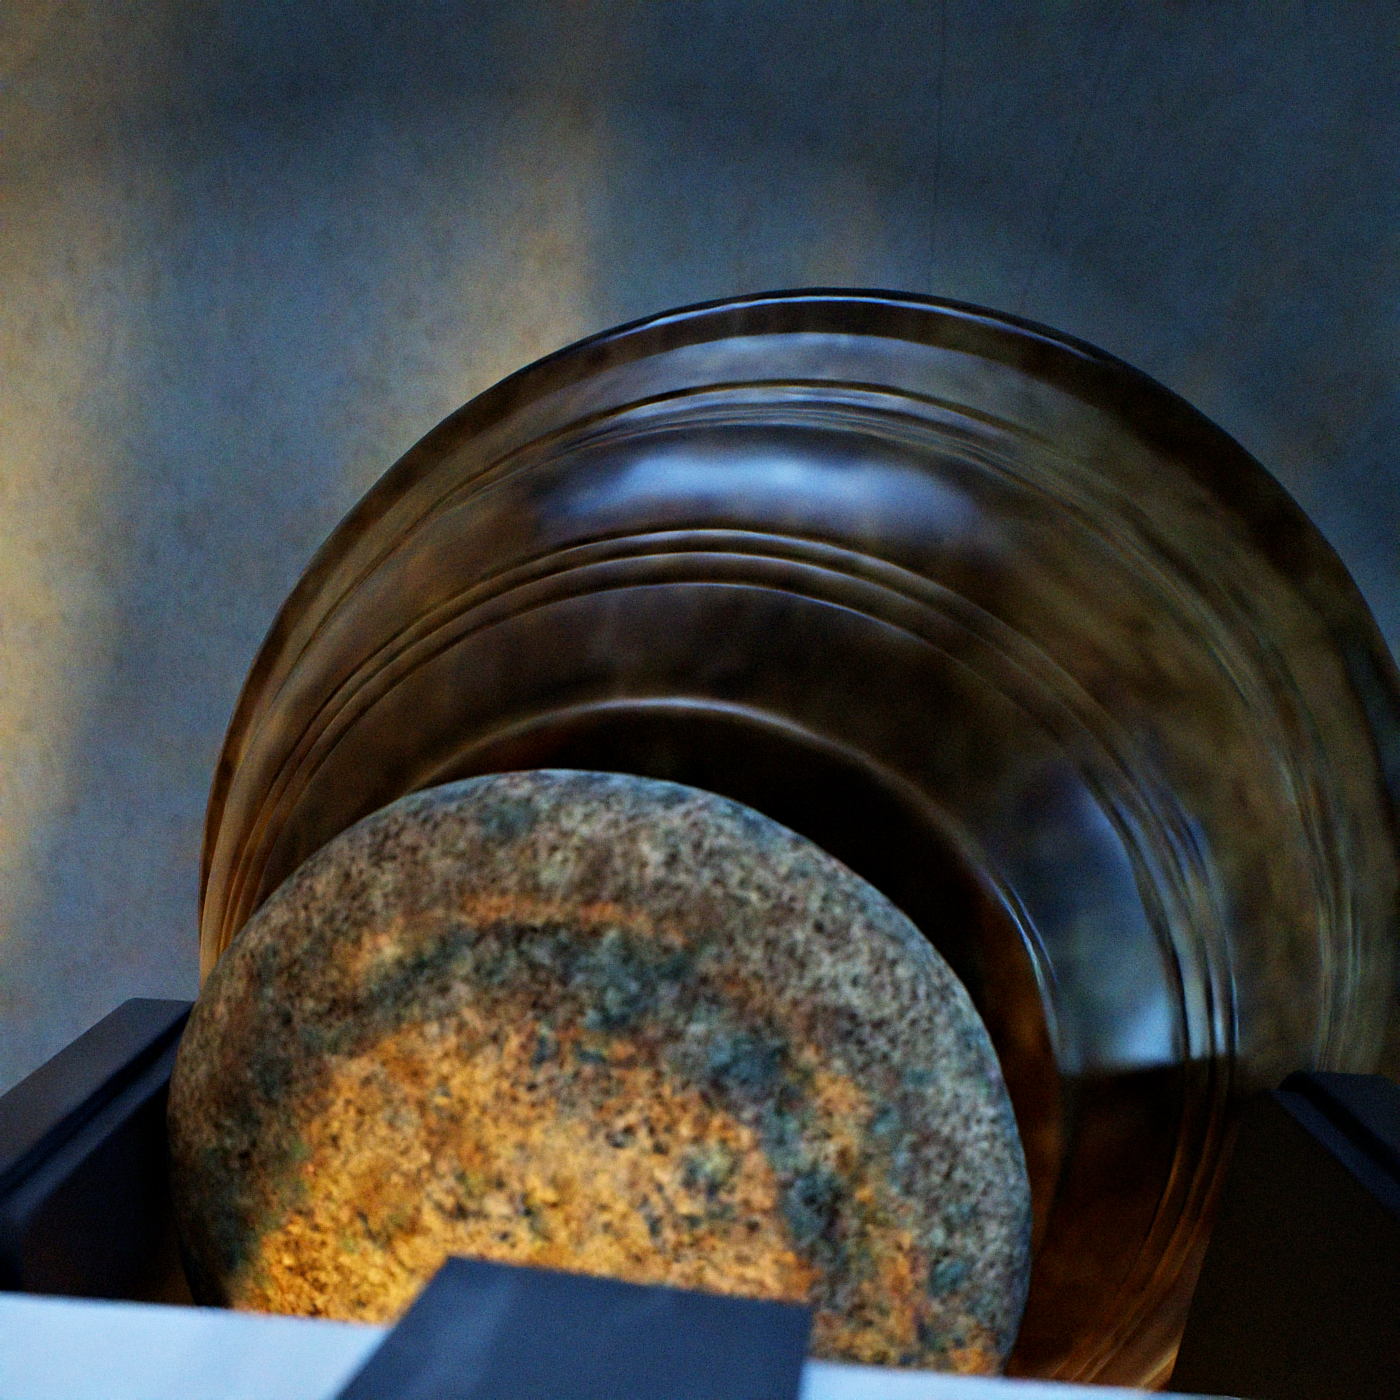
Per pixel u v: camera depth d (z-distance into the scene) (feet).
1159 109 0.473
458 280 0.560
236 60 0.555
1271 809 0.314
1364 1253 0.257
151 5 0.558
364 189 0.558
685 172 0.522
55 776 0.700
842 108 0.500
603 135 0.526
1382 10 0.447
